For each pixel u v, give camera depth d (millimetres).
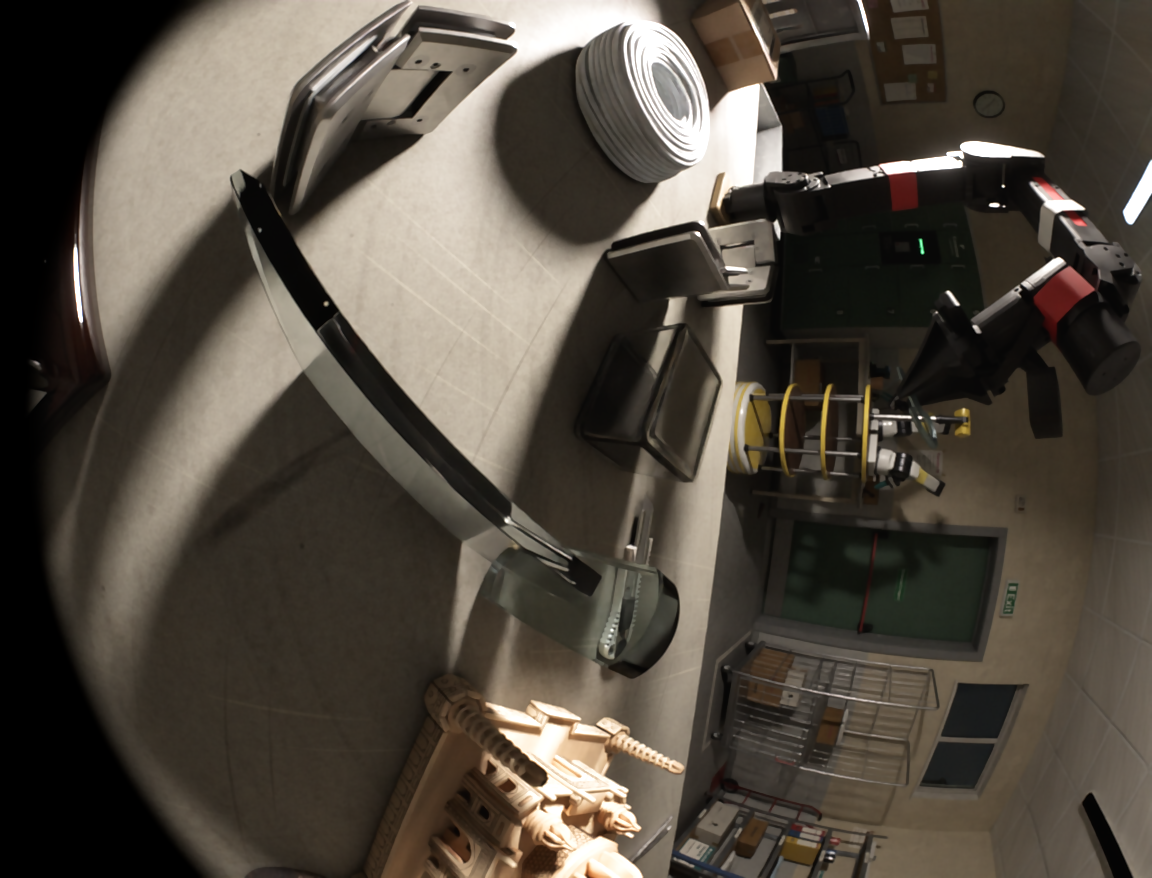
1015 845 1046
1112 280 167
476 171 181
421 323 169
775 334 3283
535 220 230
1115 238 1493
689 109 303
